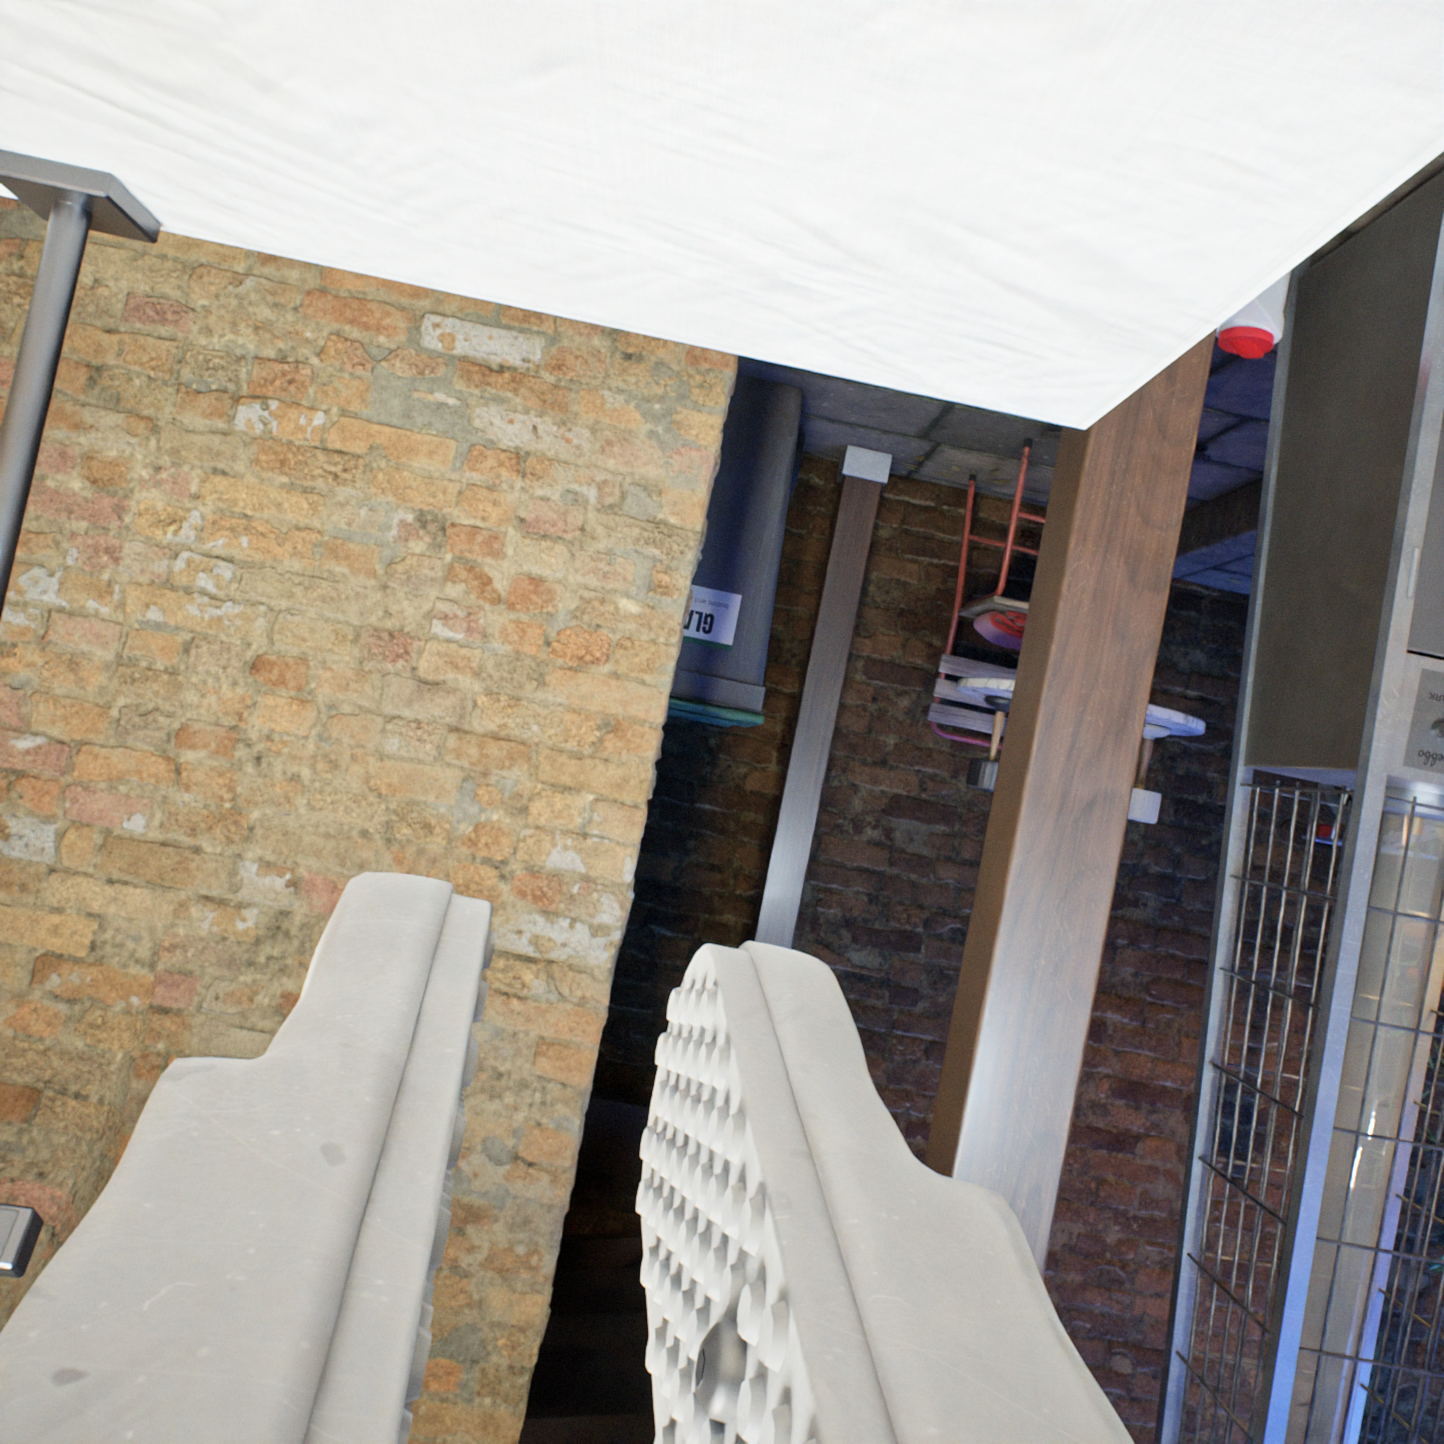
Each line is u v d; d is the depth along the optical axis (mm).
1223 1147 4107
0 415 2363
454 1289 2300
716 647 3305
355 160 529
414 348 2354
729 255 550
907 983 4054
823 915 4045
